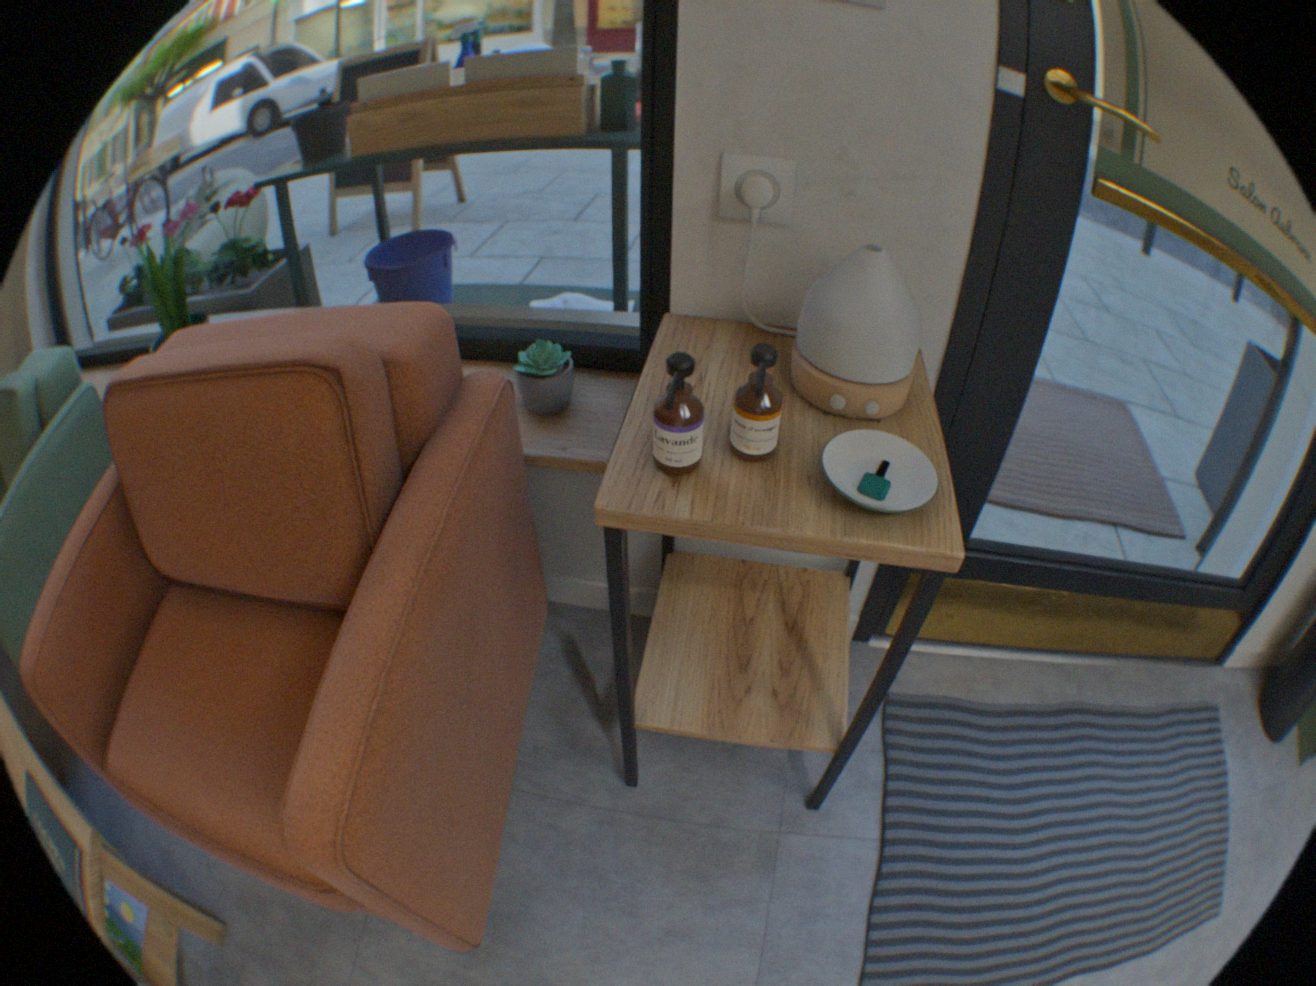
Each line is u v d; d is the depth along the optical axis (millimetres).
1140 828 888
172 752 556
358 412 567
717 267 778
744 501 587
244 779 555
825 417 676
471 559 671
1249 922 530
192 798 526
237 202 1268
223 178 2208
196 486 586
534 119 1012
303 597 673
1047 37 451
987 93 540
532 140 1028
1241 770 915
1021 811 961
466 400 727
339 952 756
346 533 625
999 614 1128
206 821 514
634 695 911
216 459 568
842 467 607
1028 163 589
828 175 667
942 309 757
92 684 553
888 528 569
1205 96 366
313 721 448
